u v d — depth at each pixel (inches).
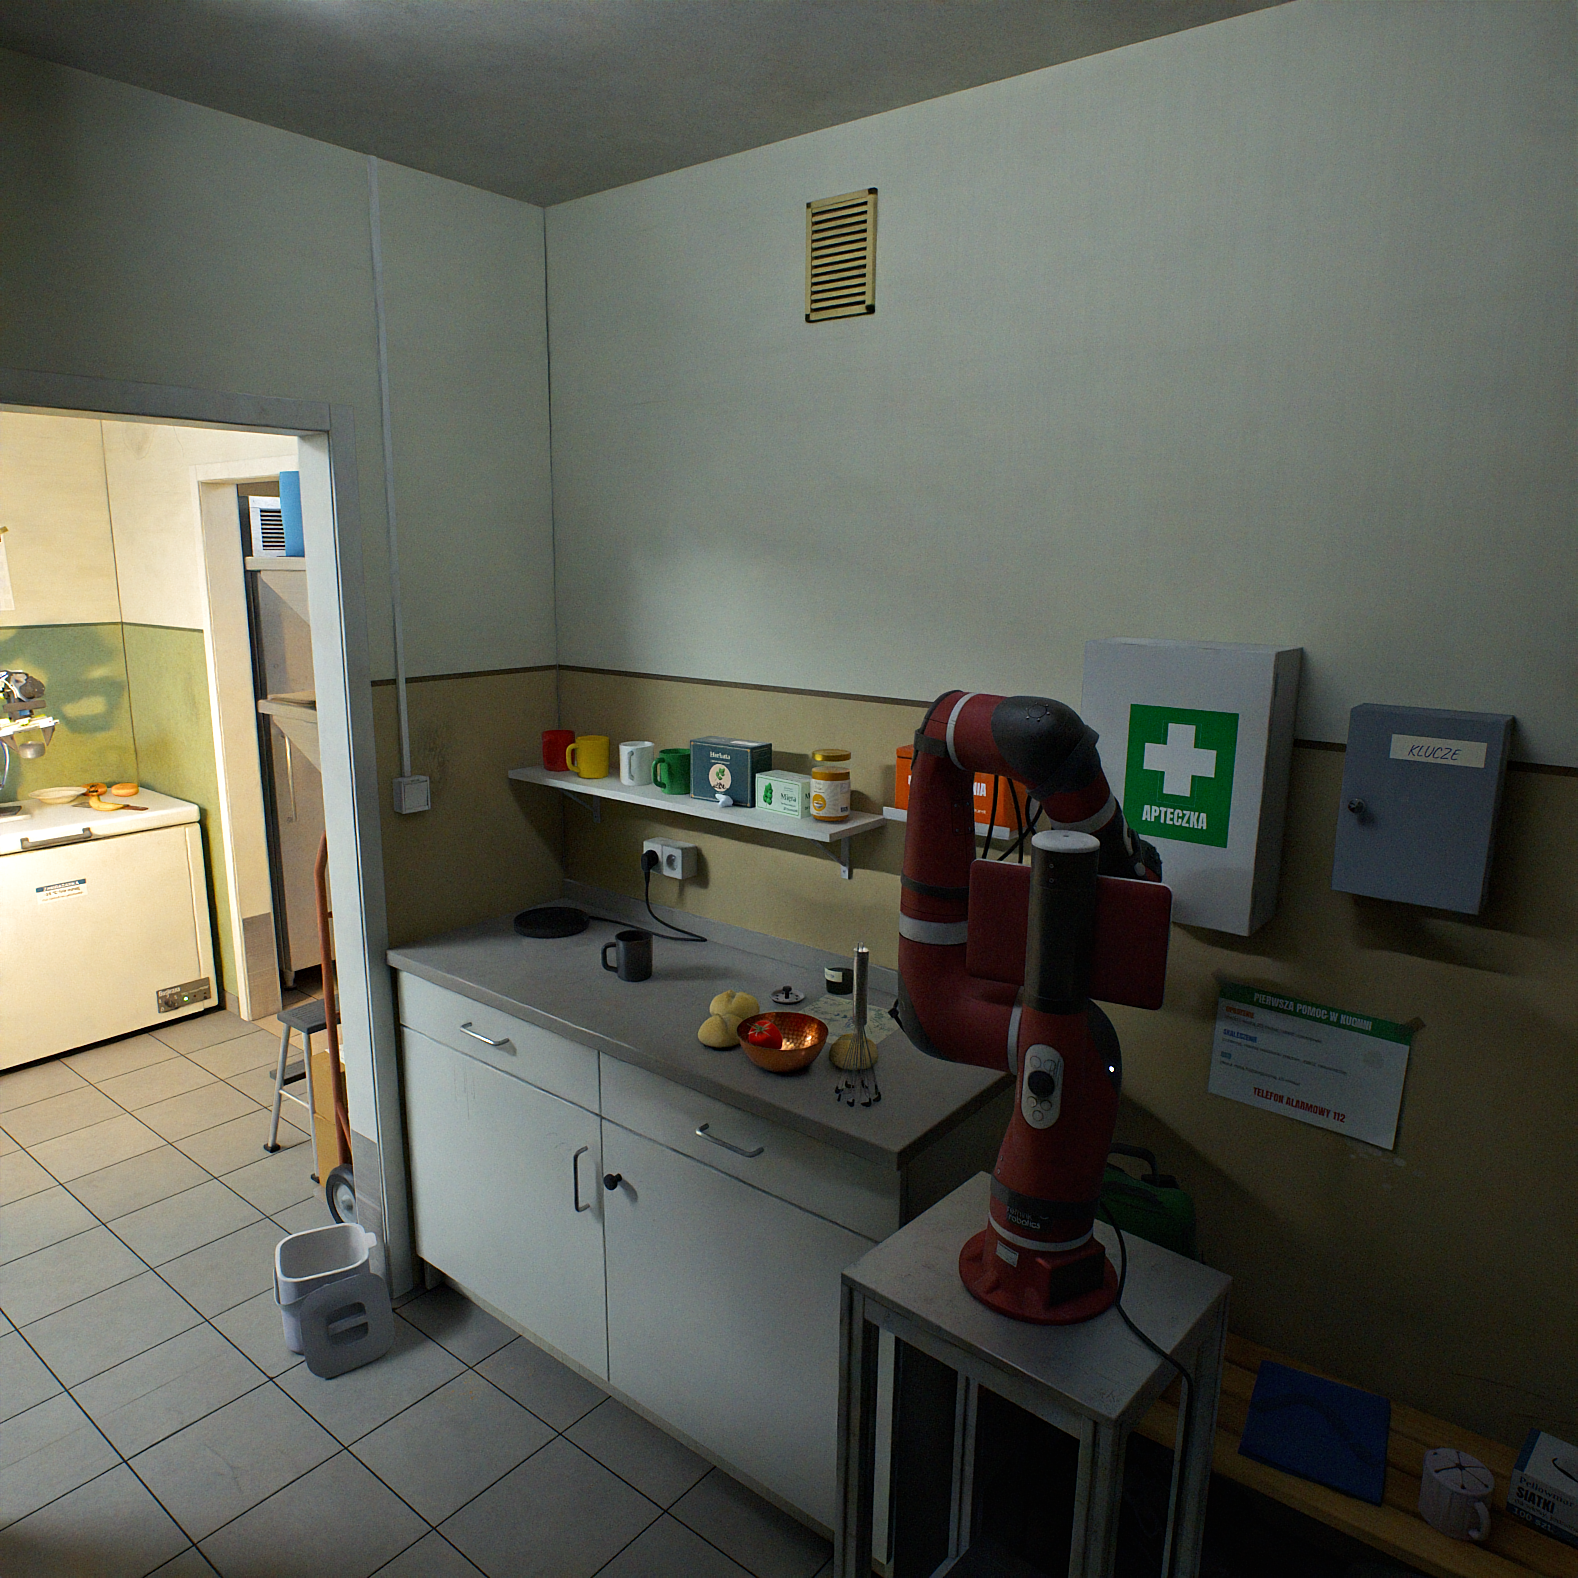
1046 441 77.36
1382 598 65.87
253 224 84.22
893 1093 74.83
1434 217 61.21
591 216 100.80
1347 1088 71.34
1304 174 64.86
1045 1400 51.66
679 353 96.82
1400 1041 68.91
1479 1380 69.06
